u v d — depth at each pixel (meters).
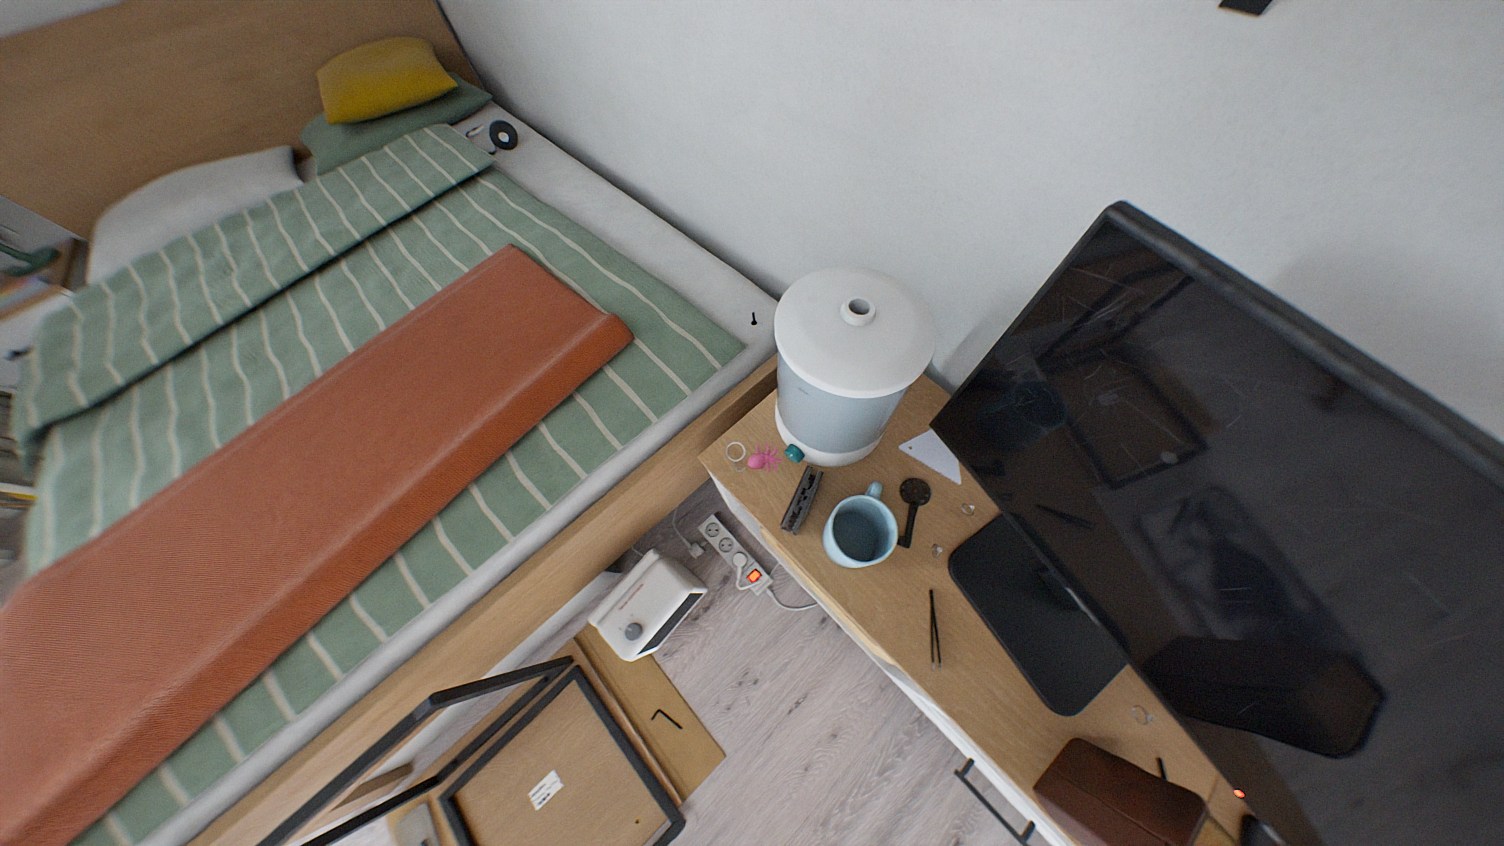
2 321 0.862
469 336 0.695
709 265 0.837
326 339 0.735
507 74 1.233
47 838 0.341
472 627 0.562
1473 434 0.128
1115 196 0.312
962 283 0.498
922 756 0.768
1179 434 0.224
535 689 0.822
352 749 0.533
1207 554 0.238
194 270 0.829
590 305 0.709
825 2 0.382
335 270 0.843
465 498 0.556
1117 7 0.240
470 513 0.549
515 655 0.827
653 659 0.879
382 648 0.505
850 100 0.440
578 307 0.709
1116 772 0.321
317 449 0.593
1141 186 0.294
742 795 0.751
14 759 0.388
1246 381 0.182
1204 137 0.249
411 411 0.621
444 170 0.966
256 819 0.466
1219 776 0.362
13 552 1.046
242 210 1.021
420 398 0.633
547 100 1.125
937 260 0.504
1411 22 0.166
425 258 0.844
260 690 0.440
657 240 0.887
